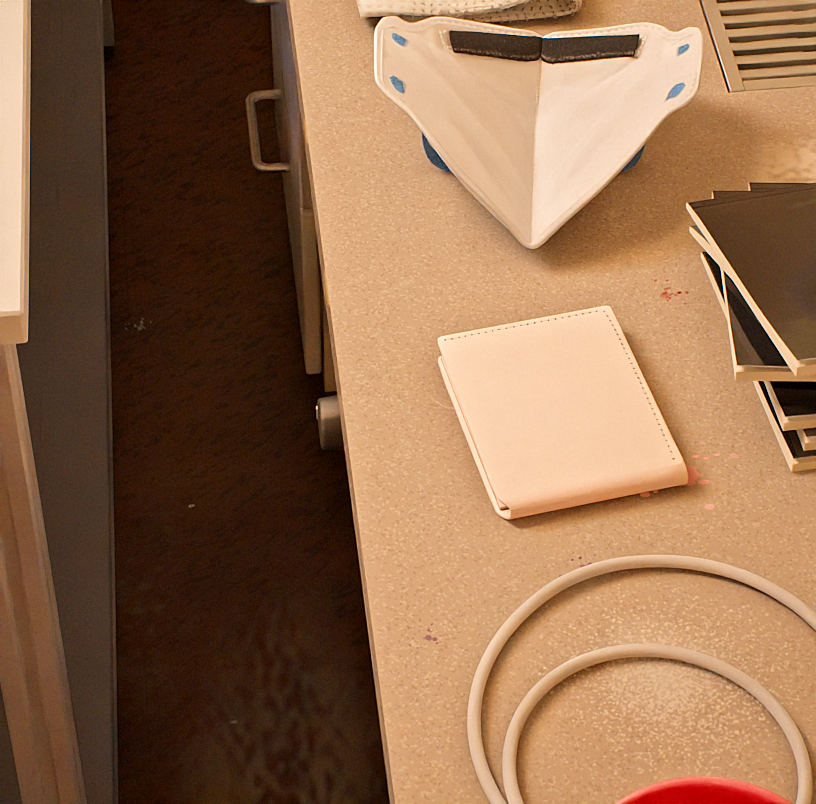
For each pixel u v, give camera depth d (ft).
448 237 4.003
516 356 3.745
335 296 3.904
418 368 3.792
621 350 3.755
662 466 3.592
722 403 3.742
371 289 3.915
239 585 6.668
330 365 6.879
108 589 5.708
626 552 3.533
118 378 7.217
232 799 6.184
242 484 6.926
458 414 3.713
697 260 3.966
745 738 3.306
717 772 3.268
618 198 4.071
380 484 3.622
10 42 3.770
